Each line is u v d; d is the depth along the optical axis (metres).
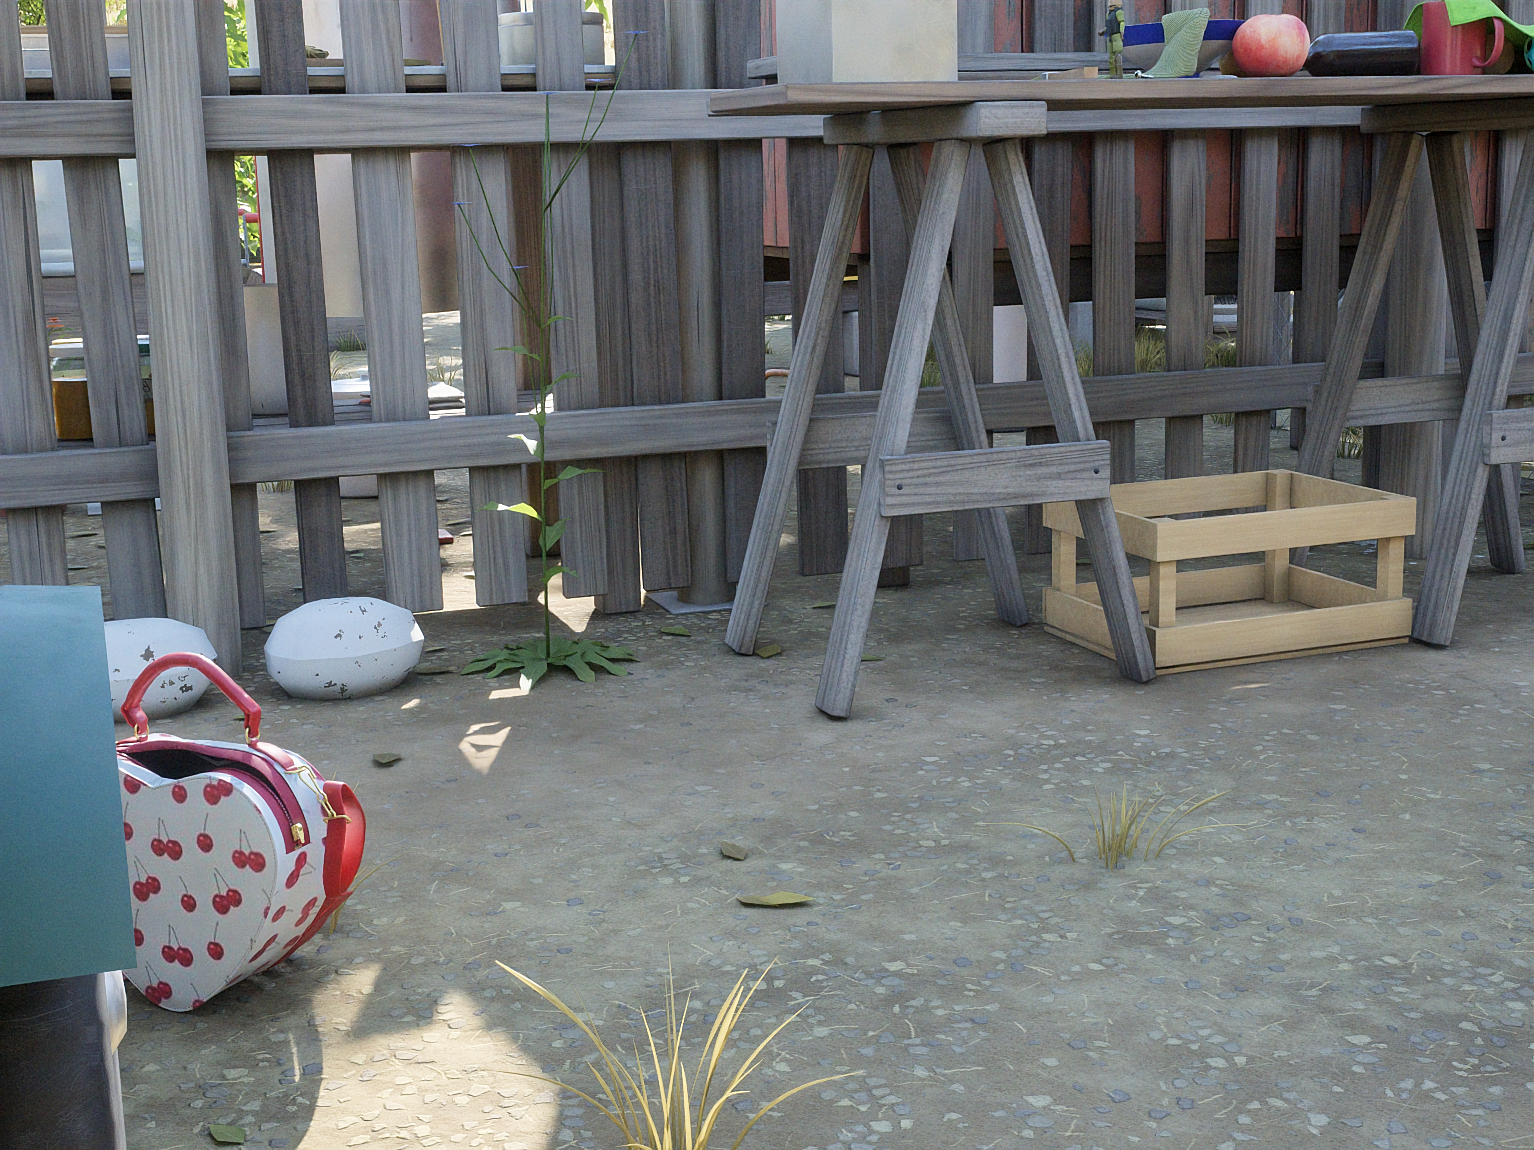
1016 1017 1.574
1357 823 2.007
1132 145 3.127
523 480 3.493
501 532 2.906
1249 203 3.214
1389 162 2.957
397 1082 1.488
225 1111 1.448
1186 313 3.212
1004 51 3.060
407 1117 1.432
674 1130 1.380
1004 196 2.426
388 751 2.343
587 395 2.912
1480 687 2.501
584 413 2.886
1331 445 2.989
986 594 3.108
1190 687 2.536
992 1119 1.407
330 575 2.836
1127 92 2.365
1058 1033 1.543
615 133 2.829
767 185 3.432
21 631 1.035
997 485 2.427
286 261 2.739
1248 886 1.842
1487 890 1.817
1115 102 2.466
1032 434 3.160
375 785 2.213
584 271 2.878
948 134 2.370
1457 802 2.064
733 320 2.964
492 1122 1.421
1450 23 2.597
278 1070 1.513
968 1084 1.462
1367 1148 1.353
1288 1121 1.394
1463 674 2.565
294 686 2.572
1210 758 2.236
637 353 2.925
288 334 2.758
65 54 2.602
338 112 2.700
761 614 2.745
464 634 2.927
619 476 2.999
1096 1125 1.395
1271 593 2.963
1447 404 3.109
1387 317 3.280
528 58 2.867
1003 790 2.141
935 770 2.217
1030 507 3.182
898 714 2.445
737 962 1.696
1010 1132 1.388
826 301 2.674
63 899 0.931
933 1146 1.371
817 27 2.319
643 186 2.884
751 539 2.766
